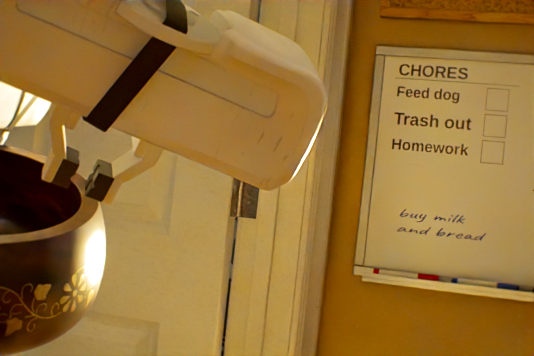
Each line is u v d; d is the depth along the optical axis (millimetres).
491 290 1911
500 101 2003
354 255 2104
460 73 2035
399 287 2067
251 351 1952
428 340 2039
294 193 1951
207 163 548
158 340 1991
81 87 517
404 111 2071
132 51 516
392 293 2071
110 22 507
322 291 2109
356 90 2122
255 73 525
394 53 2079
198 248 1969
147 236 2013
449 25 2060
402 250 2057
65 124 533
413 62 2070
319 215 1989
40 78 511
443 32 2063
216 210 1959
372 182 2085
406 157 2065
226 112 536
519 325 1977
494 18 2010
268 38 541
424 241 2042
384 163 2080
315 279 2001
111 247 2043
